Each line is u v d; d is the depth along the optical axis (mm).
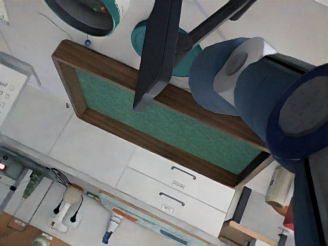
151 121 603
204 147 601
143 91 223
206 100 100
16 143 1920
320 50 310
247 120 74
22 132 1964
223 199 1926
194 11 336
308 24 291
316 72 56
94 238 2348
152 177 1936
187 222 1867
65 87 565
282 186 534
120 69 476
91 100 640
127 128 671
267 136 57
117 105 607
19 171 2189
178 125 568
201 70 97
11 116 1992
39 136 1964
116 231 2375
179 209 1887
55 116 2013
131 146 1988
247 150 537
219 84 86
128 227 2390
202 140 579
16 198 2396
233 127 454
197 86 101
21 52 607
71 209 2401
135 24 395
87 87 595
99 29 381
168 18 197
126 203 1877
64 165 1899
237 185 618
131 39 405
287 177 540
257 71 73
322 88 52
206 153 622
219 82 86
